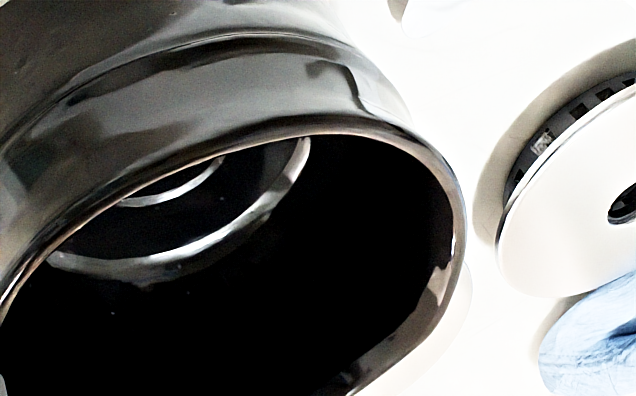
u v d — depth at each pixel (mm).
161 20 186
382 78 207
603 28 315
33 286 252
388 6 268
